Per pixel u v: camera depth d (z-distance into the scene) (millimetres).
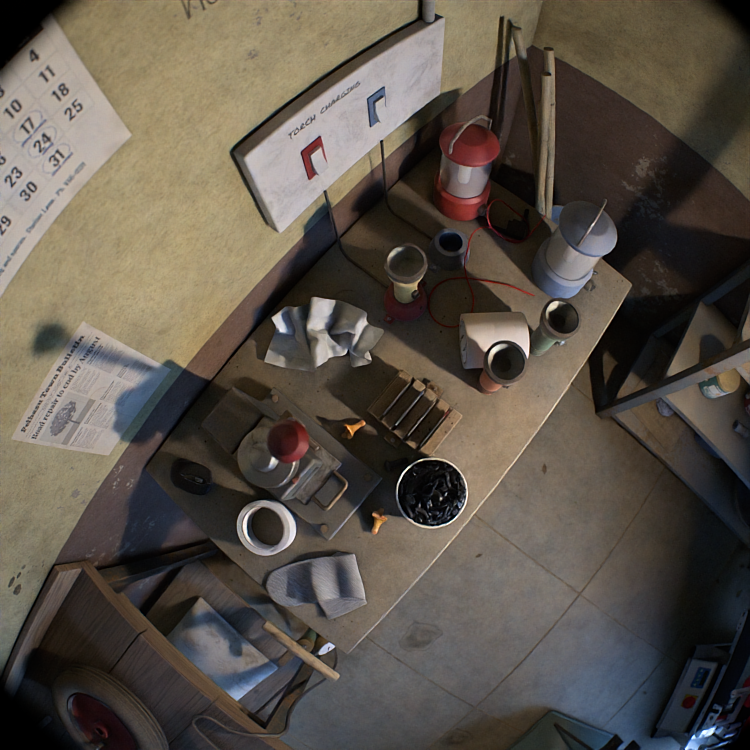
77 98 263
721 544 1520
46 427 499
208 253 613
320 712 1434
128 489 827
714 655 1319
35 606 656
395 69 588
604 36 759
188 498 819
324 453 803
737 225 925
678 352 1204
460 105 921
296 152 569
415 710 1431
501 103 1099
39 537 598
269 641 1329
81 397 543
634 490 1599
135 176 401
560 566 1549
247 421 647
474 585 1547
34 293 368
